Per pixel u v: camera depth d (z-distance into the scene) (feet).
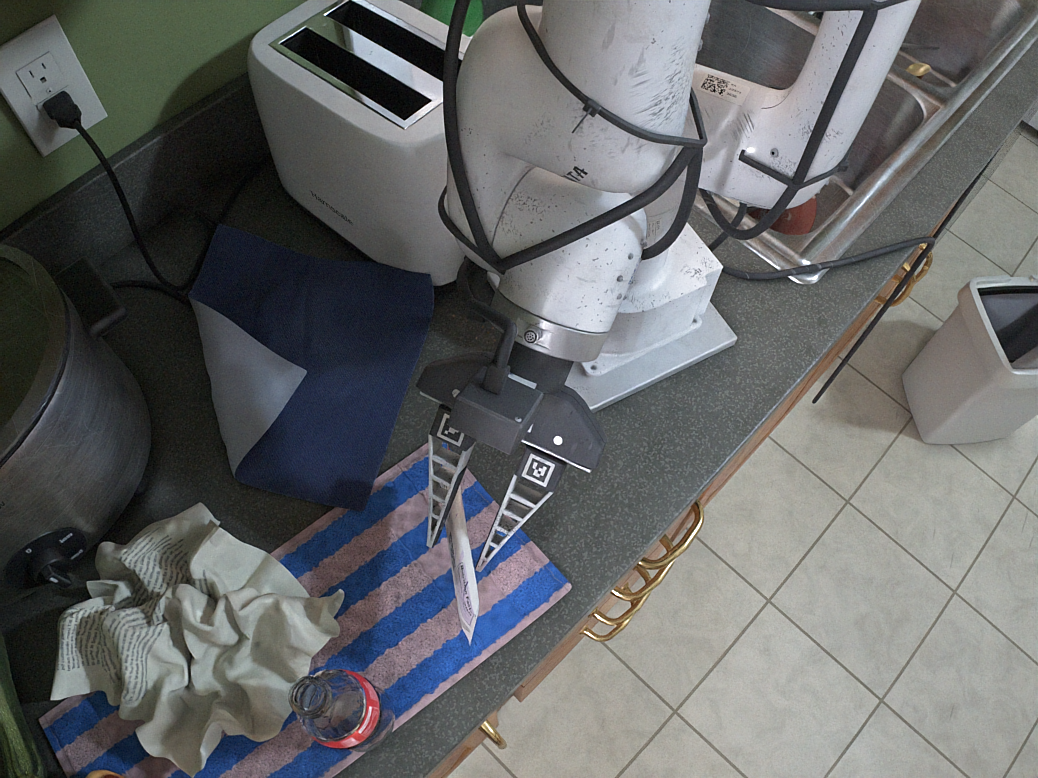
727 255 2.558
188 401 2.278
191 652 1.782
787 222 3.368
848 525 5.200
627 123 1.148
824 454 5.462
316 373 2.321
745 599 4.957
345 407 2.267
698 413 2.270
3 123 1.991
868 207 2.664
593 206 1.394
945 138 2.859
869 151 3.340
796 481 5.361
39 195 2.239
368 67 2.113
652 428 2.246
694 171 1.274
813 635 4.836
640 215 1.446
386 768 1.796
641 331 2.194
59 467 1.726
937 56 3.948
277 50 2.131
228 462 2.183
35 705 1.836
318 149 2.174
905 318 6.049
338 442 2.212
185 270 2.517
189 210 2.647
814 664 4.745
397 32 2.210
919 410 5.500
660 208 1.825
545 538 2.084
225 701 1.810
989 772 4.375
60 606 1.968
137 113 2.324
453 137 1.305
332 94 2.035
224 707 1.819
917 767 4.413
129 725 1.813
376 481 2.144
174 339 2.385
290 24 2.194
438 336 2.393
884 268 2.544
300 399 2.278
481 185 1.390
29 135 2.048
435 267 2.337
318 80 2.064
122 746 1.787
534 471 1.655
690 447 2.217
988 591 4.955
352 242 2.492
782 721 4.577
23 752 1.699
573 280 1.428
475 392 1.407
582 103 1.145
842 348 5.188
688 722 4.584
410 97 2.078
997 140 2.884
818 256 2.552
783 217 3.394
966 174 2.779
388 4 2.238
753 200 1.628
